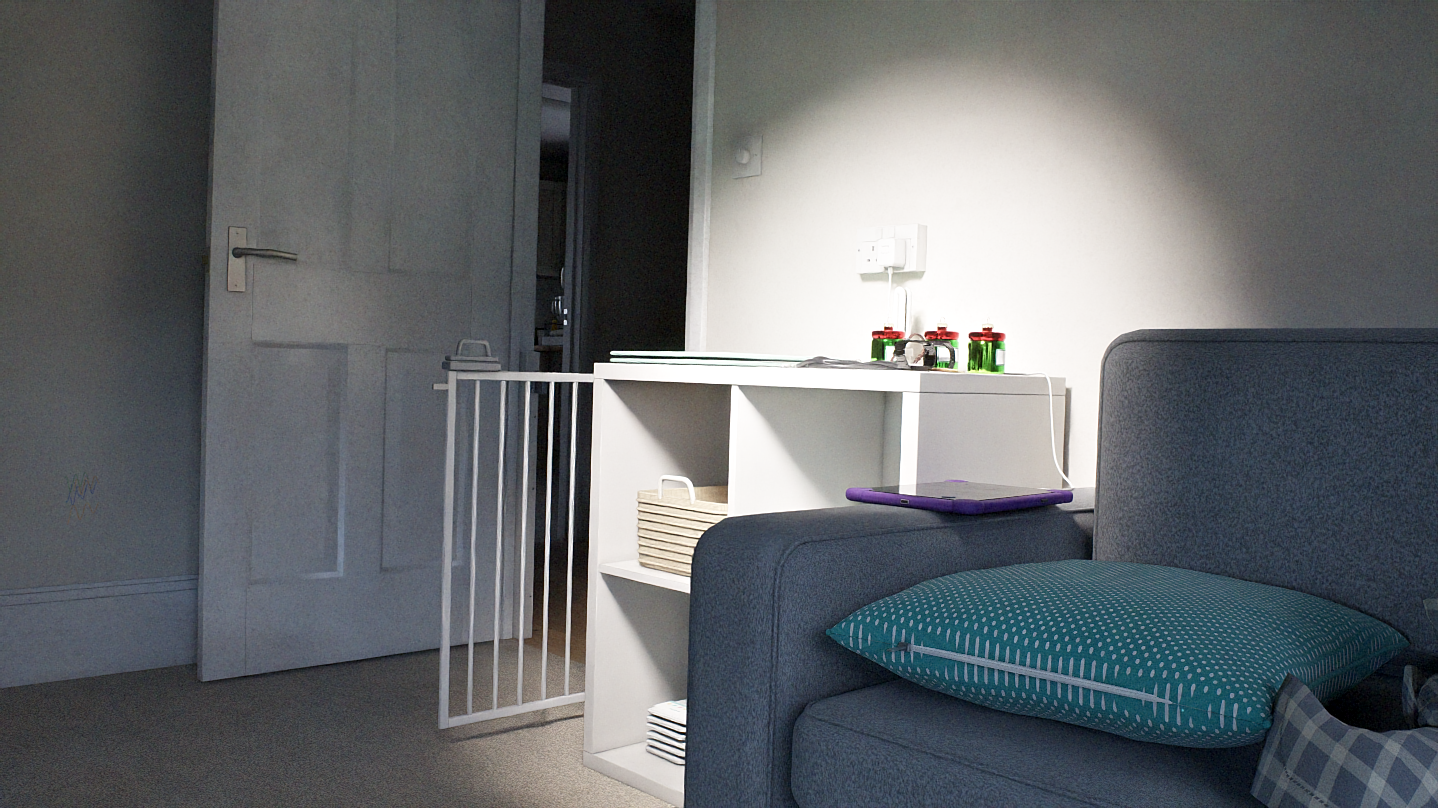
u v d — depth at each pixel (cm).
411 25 303.1
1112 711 101.7
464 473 318.4
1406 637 130.3
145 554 285.8
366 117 295.4
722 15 262.2
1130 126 191.0
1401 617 130.6
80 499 275.4
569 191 526.9
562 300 563.9
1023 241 205.6
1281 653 101.3
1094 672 102.6
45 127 267.3
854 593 131.3
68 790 203.7
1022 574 121.3
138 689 267.9
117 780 209.8
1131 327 190.7
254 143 276.7
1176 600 109.1
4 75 261.2
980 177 212.2
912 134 223.4
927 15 221.0
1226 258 179.3
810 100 242.6
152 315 285.0
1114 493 156.6
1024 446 189.1
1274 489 140.8
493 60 319.3
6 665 264.2
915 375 170.8
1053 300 201.2
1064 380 196.4
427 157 307.6
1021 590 114.5
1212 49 181.0
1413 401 130.1
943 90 218.2
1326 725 85.1
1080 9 197.7
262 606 282.1
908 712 116.4
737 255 258.0
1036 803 99.6
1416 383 130.0
